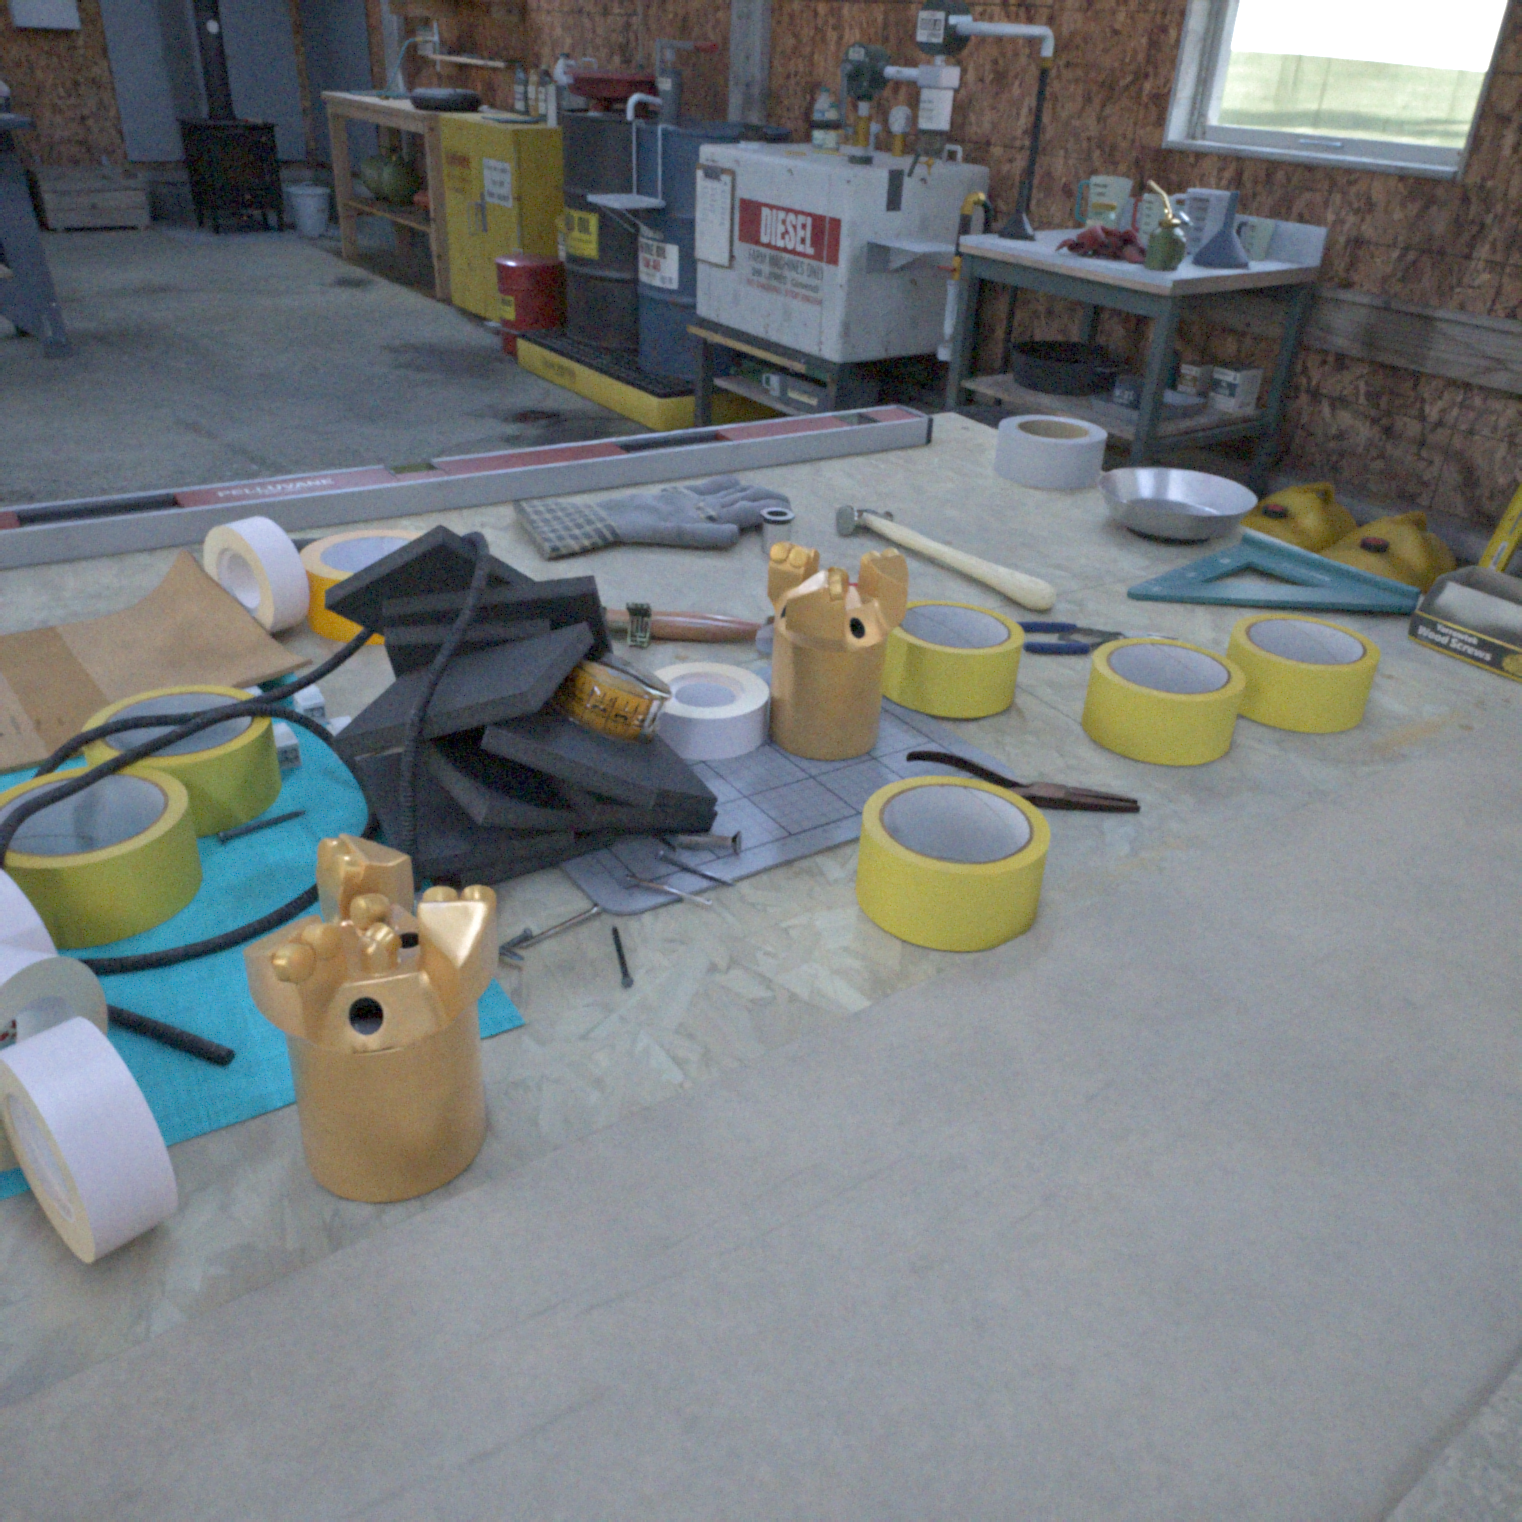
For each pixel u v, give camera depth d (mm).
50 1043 477
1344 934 694
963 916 673
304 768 816
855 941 689
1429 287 3436
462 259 6625
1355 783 839
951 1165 540
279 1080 580
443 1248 493
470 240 6497
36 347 5748
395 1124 506
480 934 488
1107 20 4013
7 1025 559
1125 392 3532
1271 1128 567
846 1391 449
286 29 9120
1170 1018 628
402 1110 504
